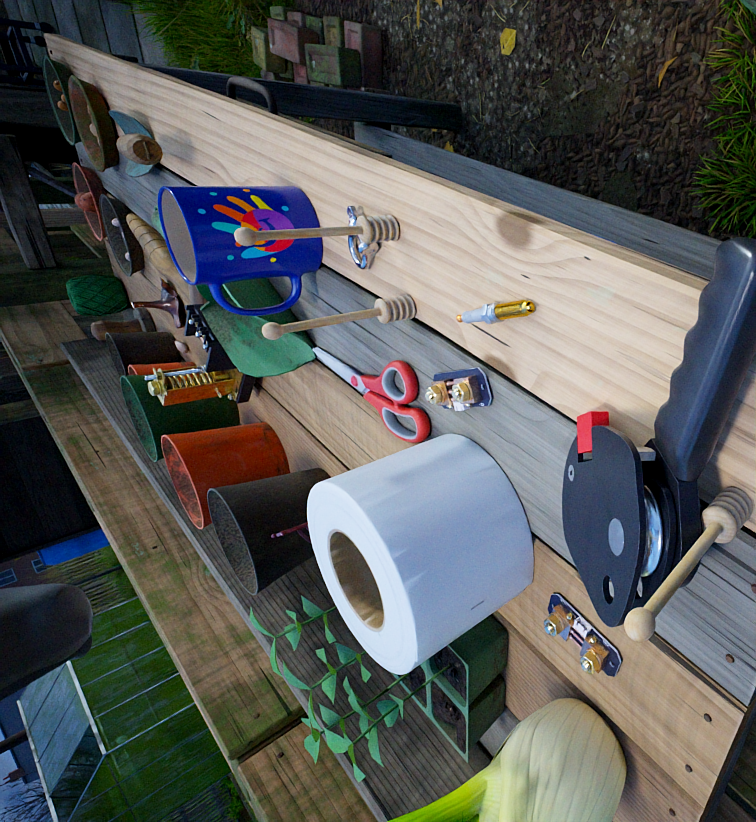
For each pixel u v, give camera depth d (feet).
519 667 1.686
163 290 3.005
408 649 1.243
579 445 1.125
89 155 3.011
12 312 4.488
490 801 1.259
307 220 1.663
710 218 3.773
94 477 3.120
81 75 2.980
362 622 1.390
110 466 3.213
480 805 1.260
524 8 4.265
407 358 1.589
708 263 2.913
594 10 3.889
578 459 1.129
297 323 1.297
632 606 1.014
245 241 1.191
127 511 2.954
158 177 2.582
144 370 2.906
